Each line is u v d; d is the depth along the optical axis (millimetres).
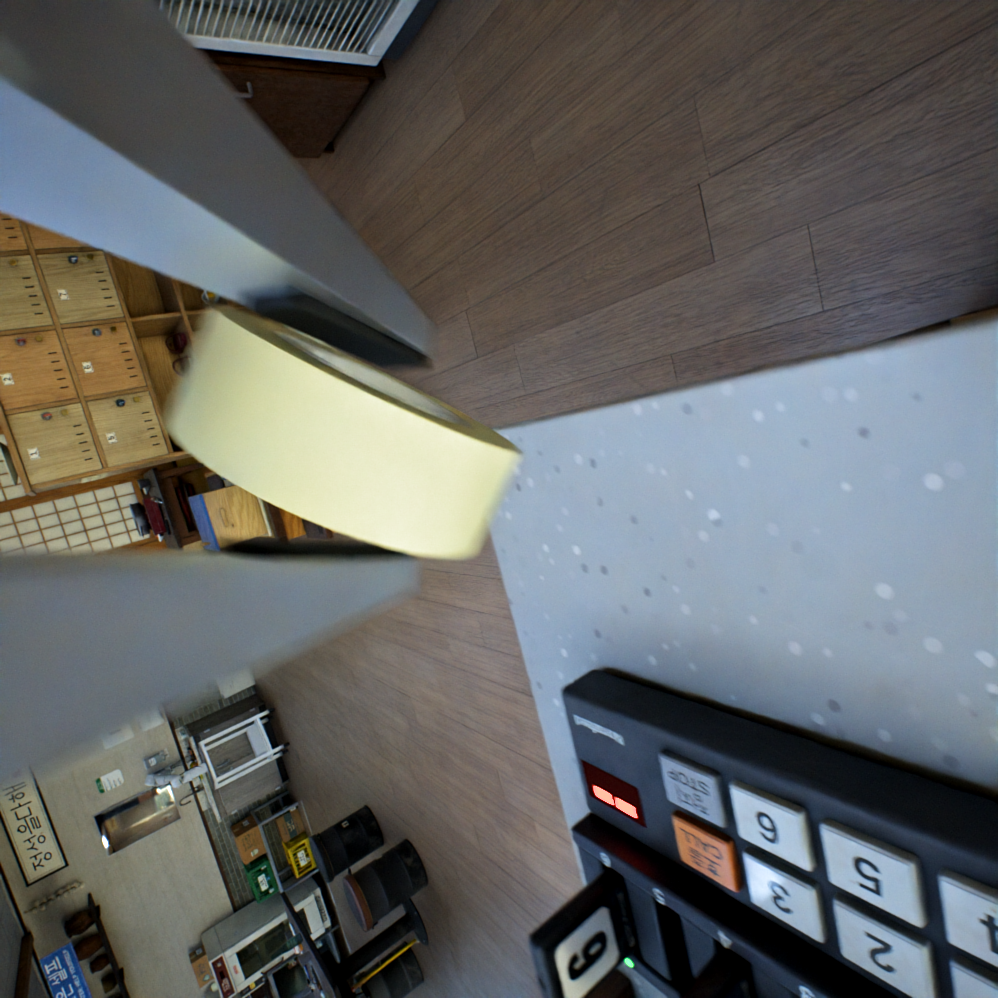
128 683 57
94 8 52
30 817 6459
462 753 3045
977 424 215
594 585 405
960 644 239
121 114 54
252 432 85
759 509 292
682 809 340
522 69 1540
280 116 2023
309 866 7669
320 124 2135
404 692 3461
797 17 1037
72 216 66
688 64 1206
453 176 1868
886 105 974
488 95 1658
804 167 1093
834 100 1028
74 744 52
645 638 380
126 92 55
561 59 1440
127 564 60
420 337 107
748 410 283
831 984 277
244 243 70
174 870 7176
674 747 331
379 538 90
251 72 1767
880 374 235
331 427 84
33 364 2605
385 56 1887
